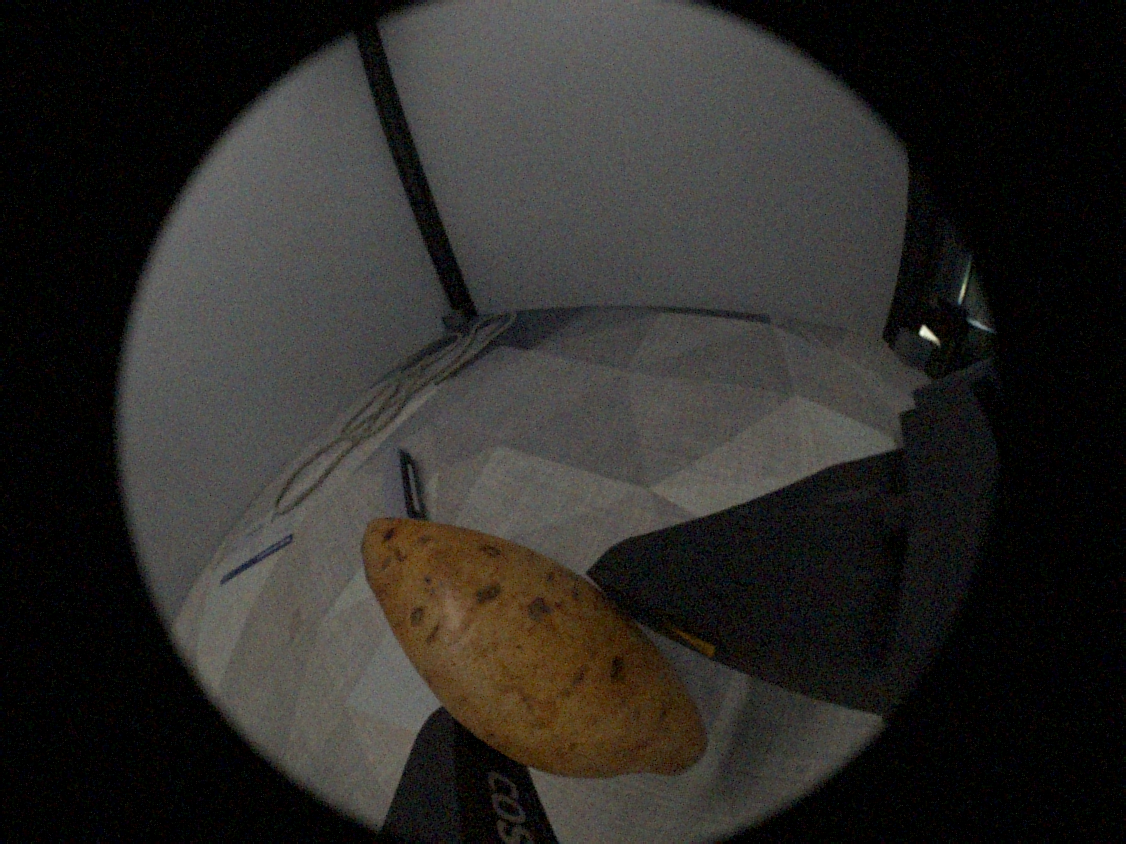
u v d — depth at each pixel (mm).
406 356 540
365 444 315
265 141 142
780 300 291
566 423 246
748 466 164
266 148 151
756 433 182
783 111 122
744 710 66
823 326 266
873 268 177
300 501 256
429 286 543
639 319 382
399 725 84
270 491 303
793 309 287
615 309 434
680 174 251
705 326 324
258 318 268
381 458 281
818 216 188
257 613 139
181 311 145
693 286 354
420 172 392
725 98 147
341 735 72
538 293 509
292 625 133
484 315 615
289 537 213
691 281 350
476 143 322
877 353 199
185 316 154
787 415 184
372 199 365
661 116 202
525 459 225
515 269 493
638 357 301
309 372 370
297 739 59
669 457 190
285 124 151
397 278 474
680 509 158
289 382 341
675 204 284
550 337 403
